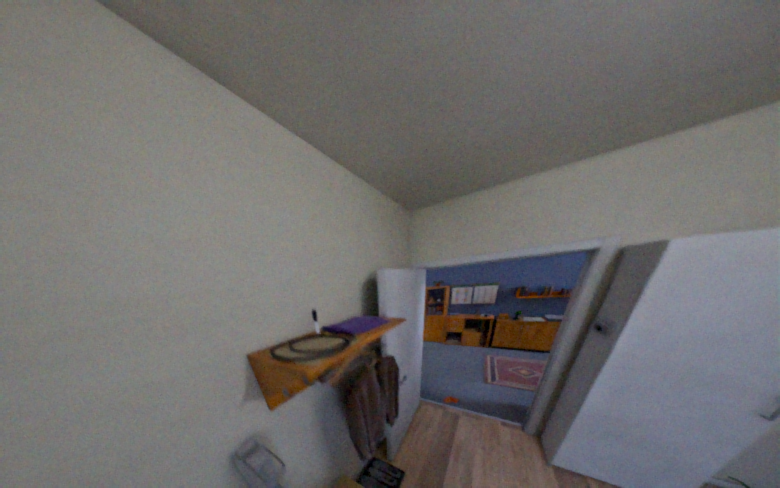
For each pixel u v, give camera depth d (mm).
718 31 480
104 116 360
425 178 1066
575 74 555
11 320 319
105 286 391
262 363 613
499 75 536
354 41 428
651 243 897
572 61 518
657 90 638
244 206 576
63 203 340
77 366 379
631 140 904
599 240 1109
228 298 580
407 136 733
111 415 425
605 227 1087
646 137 892
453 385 2676
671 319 882
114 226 389
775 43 524
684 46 508
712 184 878
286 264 724
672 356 925
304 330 849
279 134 627
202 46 410
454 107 625
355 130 679
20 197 309
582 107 678
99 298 388
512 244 1326
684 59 543
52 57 312
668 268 831
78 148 343
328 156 803
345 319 1087
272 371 596
